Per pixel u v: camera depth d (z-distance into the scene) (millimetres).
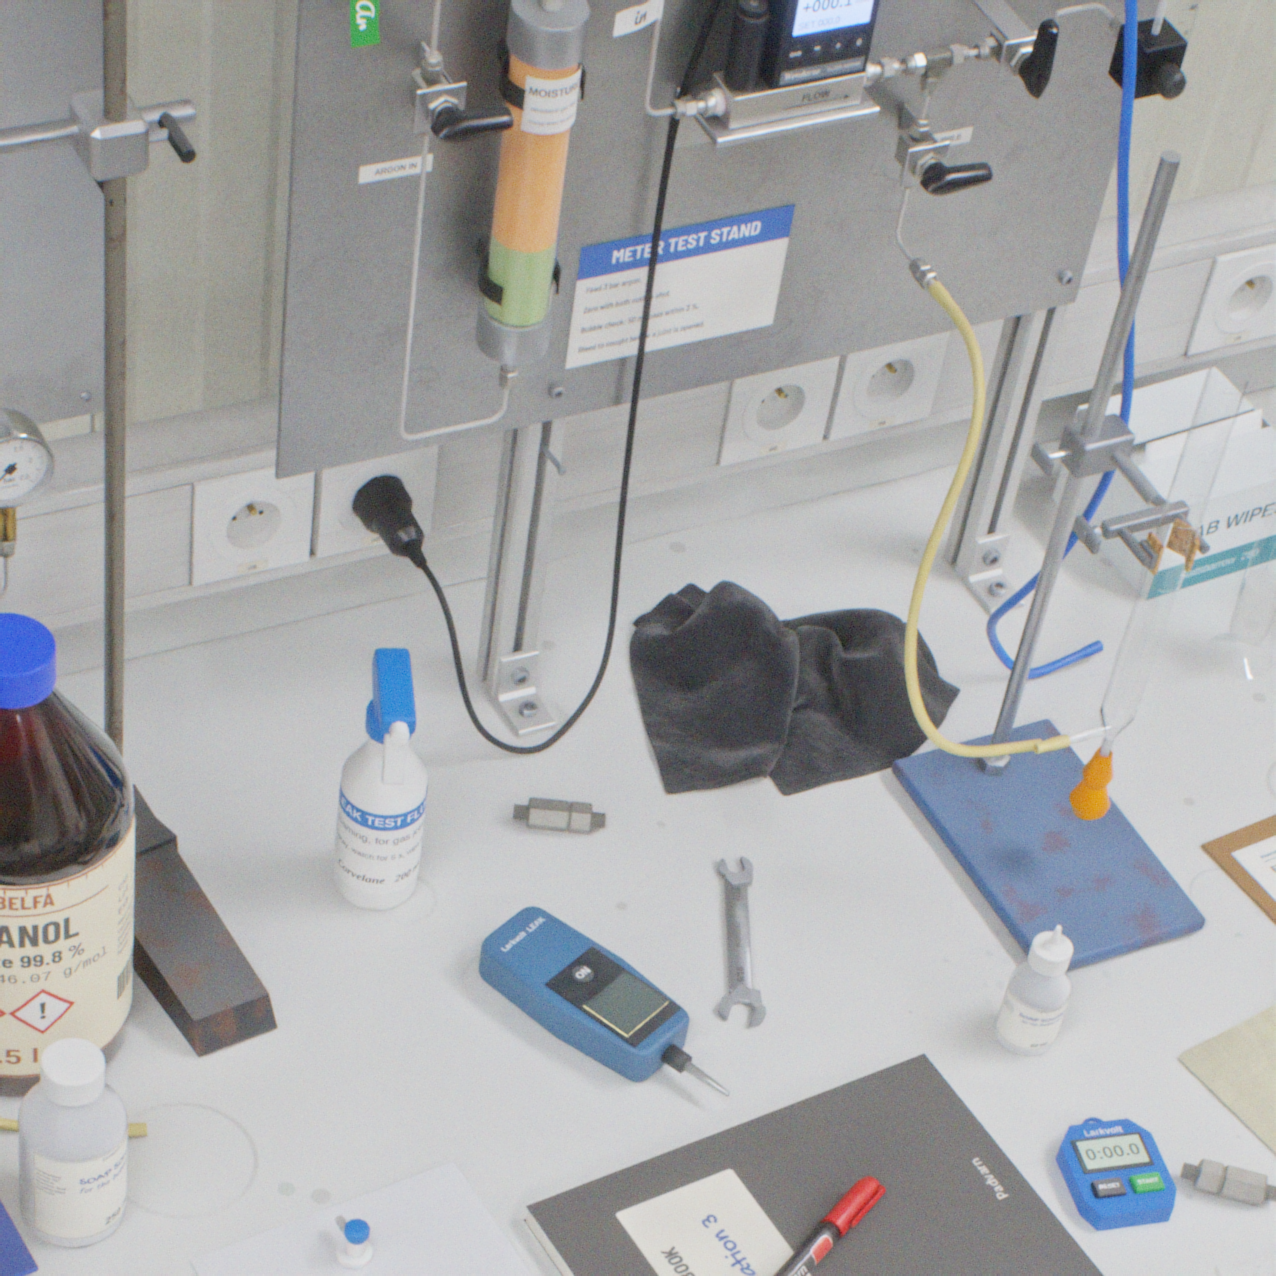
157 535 2212
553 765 2320
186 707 2309
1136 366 2543
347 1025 2146
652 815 2301
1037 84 2050
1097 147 2221
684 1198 2072
